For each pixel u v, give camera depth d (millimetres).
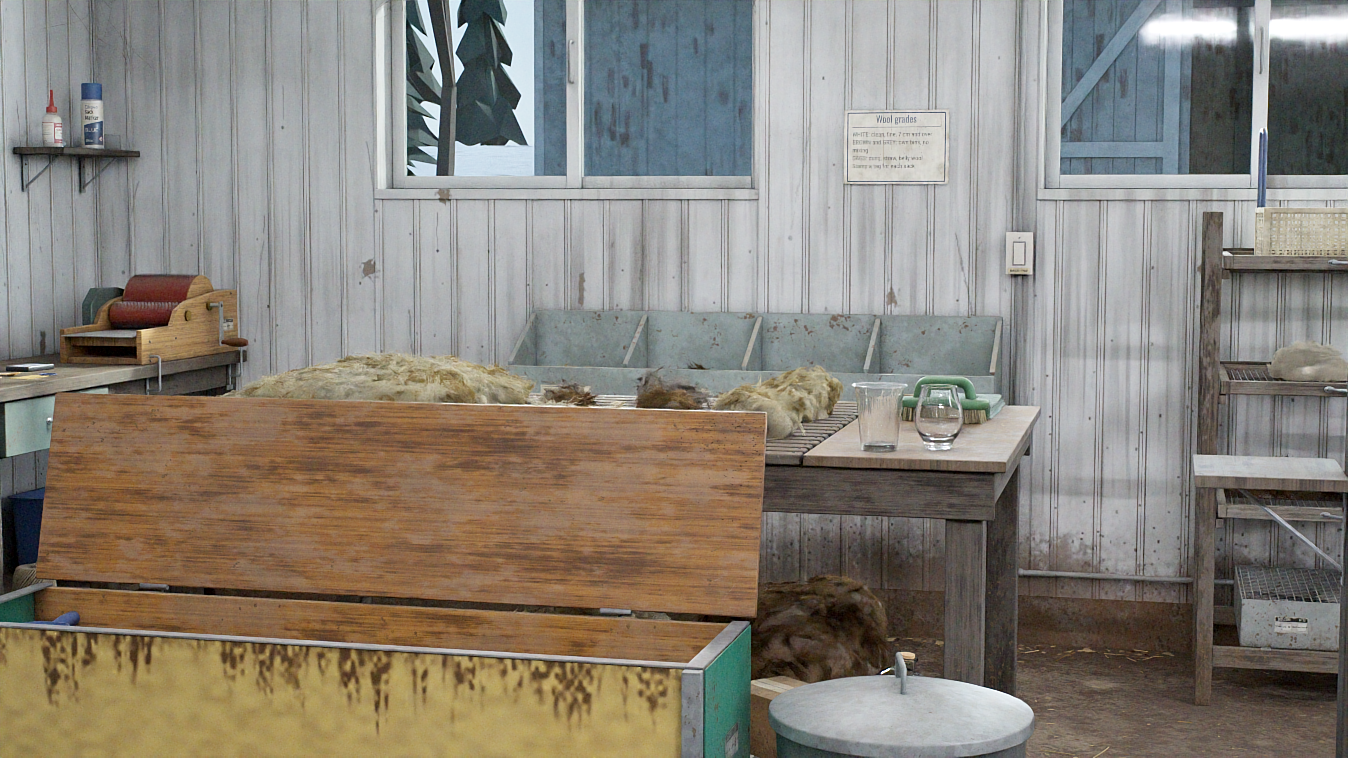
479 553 3163
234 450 3295
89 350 5678
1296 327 5354
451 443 3205
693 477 3100
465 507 3182
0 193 5703
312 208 6032
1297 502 4977
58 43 5982
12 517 5801
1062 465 5540
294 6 5991
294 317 6077
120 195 6188
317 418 3269
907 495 3359
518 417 3185
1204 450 4853
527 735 2813
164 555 3295
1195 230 5395
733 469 3086
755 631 3958
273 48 6020
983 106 5510
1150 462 5480
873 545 5691
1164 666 5328
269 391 3786
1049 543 5566
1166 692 5042
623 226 5795
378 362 3940
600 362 5822
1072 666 5326
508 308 5904
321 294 6048
